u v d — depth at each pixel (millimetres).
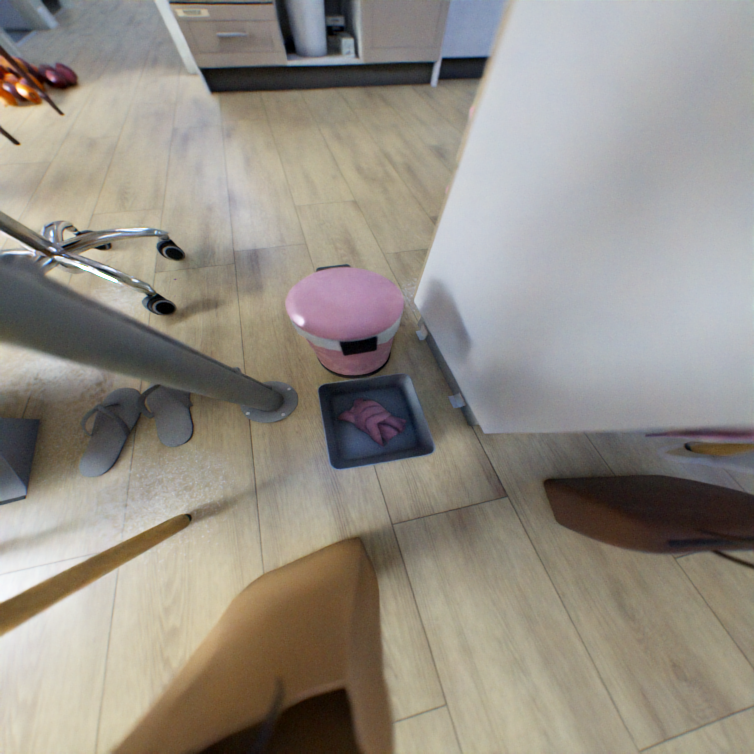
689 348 138
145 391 478
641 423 173
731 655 355
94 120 1152
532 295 231
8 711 317
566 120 162
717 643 361
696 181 118
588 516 352
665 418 159
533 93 176
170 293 657
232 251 742
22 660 338
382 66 1382
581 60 145
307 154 1040
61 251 528
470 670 342
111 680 331
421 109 1301
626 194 144
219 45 1181
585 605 377
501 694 332
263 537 409
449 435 495
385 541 410
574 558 405
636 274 151
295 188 913
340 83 1415
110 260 712
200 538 407
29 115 1163
